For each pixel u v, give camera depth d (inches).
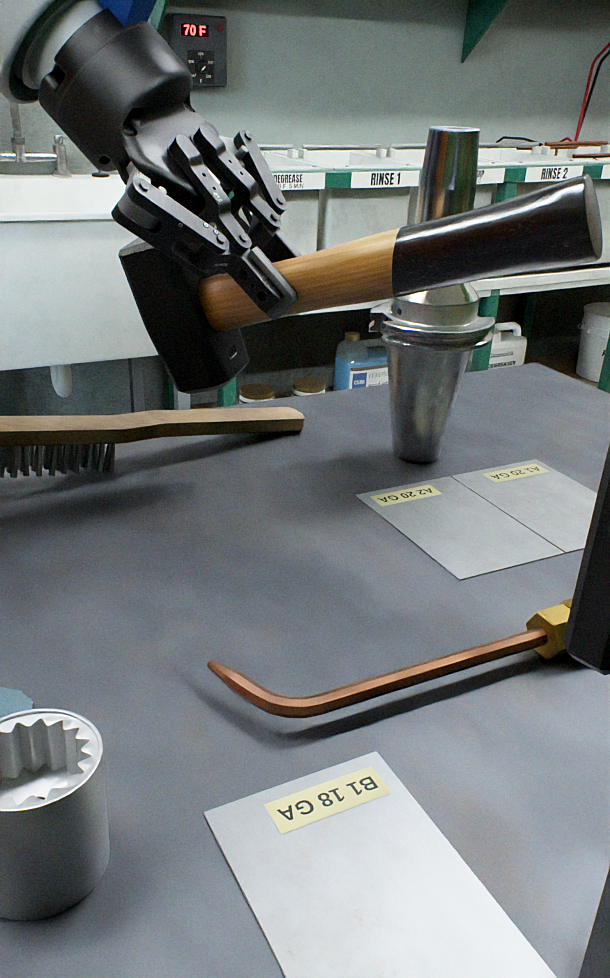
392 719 15.50
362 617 18.31
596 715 15.88
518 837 13.30
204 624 17.85
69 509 22.10
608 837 13.39
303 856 12.73
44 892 11.56
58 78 18.45
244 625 17.87
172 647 17.11
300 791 13.82
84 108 18.26
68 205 89.08
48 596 18.54
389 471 25.00
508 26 106.47
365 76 100.78
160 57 18.33
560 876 12.71
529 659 17.27
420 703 15.93
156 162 18.38
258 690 15.04
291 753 14.64
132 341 78.80
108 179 89.97
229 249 18.94
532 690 16.42
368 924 11.81
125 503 22.52
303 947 11.47
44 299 73.44
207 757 14.48
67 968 11.16
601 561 8.05
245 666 16.67
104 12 17.93
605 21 112.43
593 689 16.53
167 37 89.26
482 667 16.97
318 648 17.28
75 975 11.08
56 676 16.20
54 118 19.07
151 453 25.42
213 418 25.29
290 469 24.84
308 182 82.48
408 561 20.47
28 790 12.30
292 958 11.33
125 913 11.87
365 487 23.98
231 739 14.88
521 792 14.11
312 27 95.73
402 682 15.57
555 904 12.29
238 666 16.66
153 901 12.04
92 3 18.13
